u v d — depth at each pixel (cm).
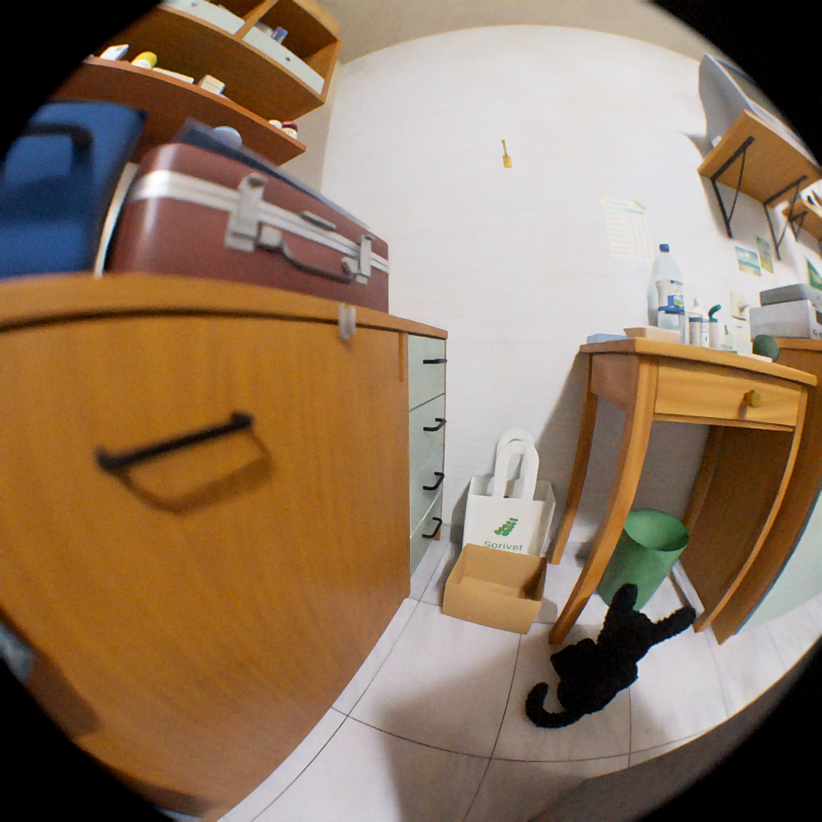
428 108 62.0
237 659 16.6
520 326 71.9
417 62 53.7
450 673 41.2
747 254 29.6
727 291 39.0
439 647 49.1
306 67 30.9
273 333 23.5
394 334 47.5
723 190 26.0
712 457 46.6
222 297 17.4
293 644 24.8
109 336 9.7
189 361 15.9
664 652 27.0
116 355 10.4
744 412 22.0
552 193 57.8
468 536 73.8
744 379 21.3
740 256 31.8
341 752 20.1
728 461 42.2
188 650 12.1
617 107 33.8
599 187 50.8
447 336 78.9
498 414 79.4
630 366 35.6
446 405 85.4
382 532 48.3
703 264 41.6
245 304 19.6
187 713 7.9
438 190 71.0
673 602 40.5
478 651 46.7
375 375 42.5
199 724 8.1
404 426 54.6
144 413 12.8
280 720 18.3
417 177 72.2
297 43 28.4
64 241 5.4
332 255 33.0
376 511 45.7
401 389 52.0
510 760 16.4
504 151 55.2
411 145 69.4
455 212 71.0
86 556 7.0
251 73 23.3
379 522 47.0
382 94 65.4
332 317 30.9
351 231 35.8
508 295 71.3
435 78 55.3
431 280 79.1
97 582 7.2
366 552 42.9
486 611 53.2
